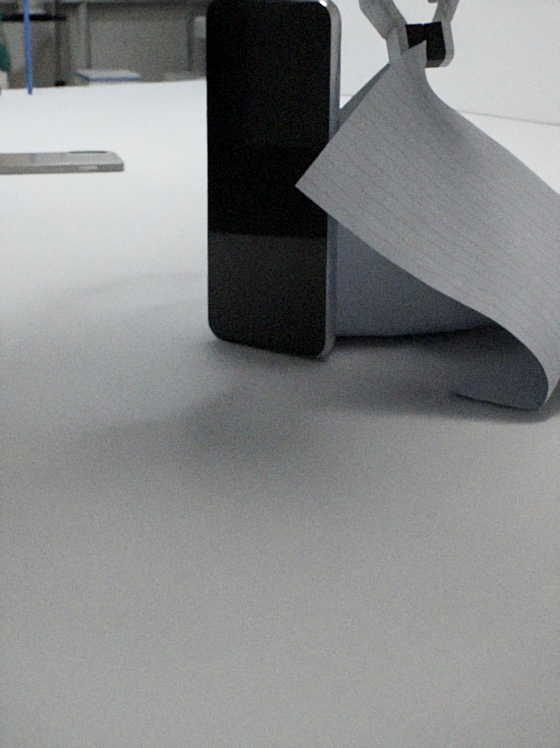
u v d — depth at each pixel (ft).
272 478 1.827
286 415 2.072
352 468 1.865
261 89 2.292
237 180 2.356
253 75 2.295
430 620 1.449
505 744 1.230
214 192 2.388
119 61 11.172
